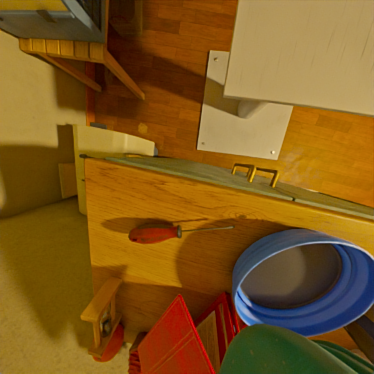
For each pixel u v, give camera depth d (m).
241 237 0.162
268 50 0.185
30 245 0.446
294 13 0.169
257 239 0.161
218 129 0.826
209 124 0.823
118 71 0.554
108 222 0.176
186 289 0.200
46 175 0.678
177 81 0.780
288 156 0.842
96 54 0.447
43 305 0.300
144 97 0.825
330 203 0.196
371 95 0.187
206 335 0.181
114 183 0.158
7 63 0.450
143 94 0.804
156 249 0.182
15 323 0.258
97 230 0.183
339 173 0.838
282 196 0.170
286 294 0.177
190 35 0.705
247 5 0.172
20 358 0.217
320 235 0.126
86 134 0.539
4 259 0.378
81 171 0.593
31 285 0.333
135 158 0.235
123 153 0.566
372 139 0.758
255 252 0.142
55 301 0.314
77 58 0.511
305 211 0.144
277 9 0.170
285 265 0.162
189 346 0.127
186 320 0.137
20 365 0.210
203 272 0.186
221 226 0.160
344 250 0.140
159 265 0.190
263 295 0.183
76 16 0.324
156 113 0.846
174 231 0.147
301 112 0.761
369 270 0.132
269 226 0.154
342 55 0.177
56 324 0.274
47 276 0.364
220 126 0.820
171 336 0.149
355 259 0.139
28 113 0.548
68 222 0.610
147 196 0.158
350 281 0.153
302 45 0.179
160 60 0.755
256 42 0.184
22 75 0.499
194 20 0.682
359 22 0.163
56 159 0.712
